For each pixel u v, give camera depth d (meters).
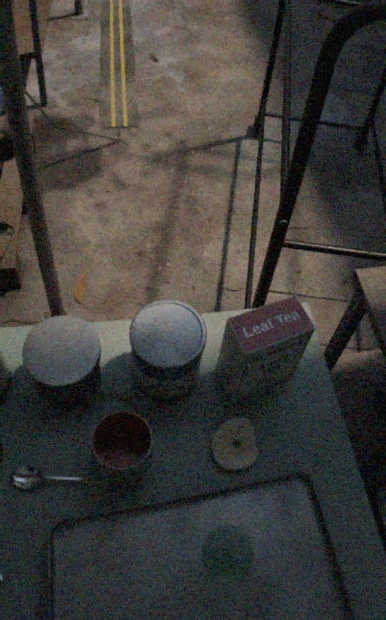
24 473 0.664
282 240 1.064
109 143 2.287
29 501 0.643
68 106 2.438
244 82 2.752
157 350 0.703
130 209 2.027
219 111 2.546
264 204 2.133
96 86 2.577
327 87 0.819
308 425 0.770
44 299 1.690
